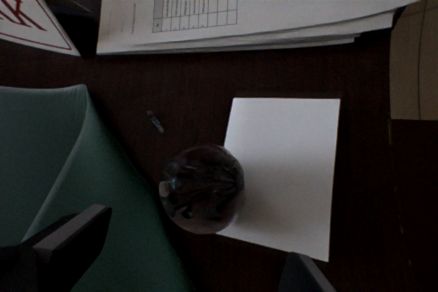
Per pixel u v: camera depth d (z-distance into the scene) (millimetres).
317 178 223
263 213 231
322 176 222
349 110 251
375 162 236
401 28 1042
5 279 57
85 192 274
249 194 240
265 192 235
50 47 327
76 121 300
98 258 254
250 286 228
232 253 237
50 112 310
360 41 267
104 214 98
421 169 469
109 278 248
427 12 1040
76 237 78
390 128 242
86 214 92
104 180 266
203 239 244
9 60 338
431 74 982
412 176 468
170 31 290
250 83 277
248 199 239
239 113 265
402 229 221
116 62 314
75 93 304
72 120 301
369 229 224
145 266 241
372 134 242
